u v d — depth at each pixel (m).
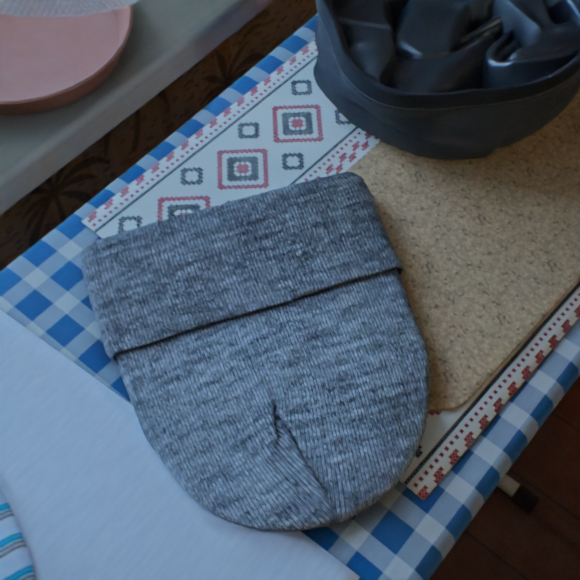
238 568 0.478
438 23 0.632
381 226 0.578
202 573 0.477
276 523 0.481
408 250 0.589
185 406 0.515
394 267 0.559
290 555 0.482
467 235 0.595
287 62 0.693
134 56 0.681
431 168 0.628
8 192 0.624
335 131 0.654
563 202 0.610
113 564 0.480
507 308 0.563
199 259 0.566
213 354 0.532
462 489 0.504
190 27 0.699
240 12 0.725
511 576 1.324
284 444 0.500
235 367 0.527
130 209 0.613
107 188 0.628
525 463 1.419
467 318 0.559
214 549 0.484
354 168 0.628
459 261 0.584
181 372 0.526
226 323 0.543
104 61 0.670
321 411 0.510
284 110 0.665
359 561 0.481
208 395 0.518
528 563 1.334
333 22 0.600
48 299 0.574
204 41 0.708
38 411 0.529
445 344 0.549
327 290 0.553
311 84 0.680
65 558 0.482
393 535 0.489
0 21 0.693
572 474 1.410
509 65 0.603
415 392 0.518
